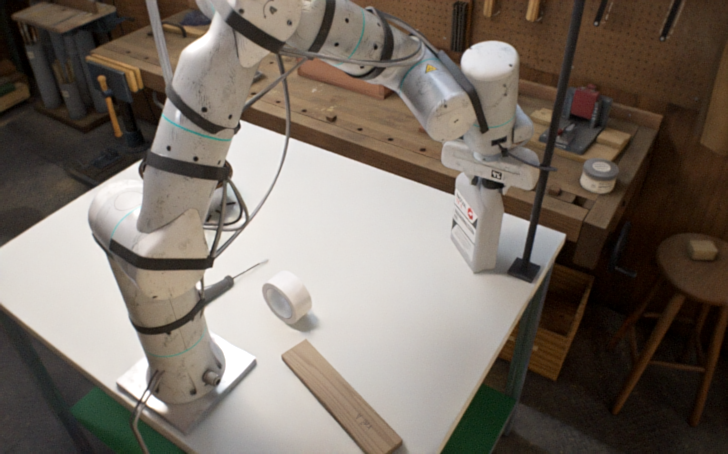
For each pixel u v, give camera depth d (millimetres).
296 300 1235
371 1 2325
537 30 2002
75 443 1903
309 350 1212
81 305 1352
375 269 1420
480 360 1206
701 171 1952
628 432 2035
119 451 1774
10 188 3284
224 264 1448
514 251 1459
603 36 1886
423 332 1266
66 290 1390
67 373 2289
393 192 1663
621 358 2285
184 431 1078
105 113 3825
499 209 1294
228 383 1156
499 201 1287
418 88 1032
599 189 1640
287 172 1754
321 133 1962
